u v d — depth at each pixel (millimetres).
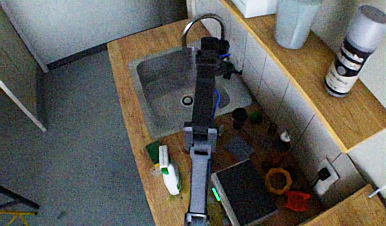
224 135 1047
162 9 2553
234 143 1005
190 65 1480
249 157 984
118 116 2232
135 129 1085
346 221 511
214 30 1345
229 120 1088
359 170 614
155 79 1460
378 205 522
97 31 2557
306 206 831
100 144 2073
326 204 815
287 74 547
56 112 2300
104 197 1803
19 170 1945
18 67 1952
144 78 1411
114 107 2294
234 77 1227
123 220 1700
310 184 893
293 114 869
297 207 842
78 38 2521
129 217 1712
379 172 538
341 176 691
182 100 1377
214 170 961
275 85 927
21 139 2135
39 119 2071
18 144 2103
